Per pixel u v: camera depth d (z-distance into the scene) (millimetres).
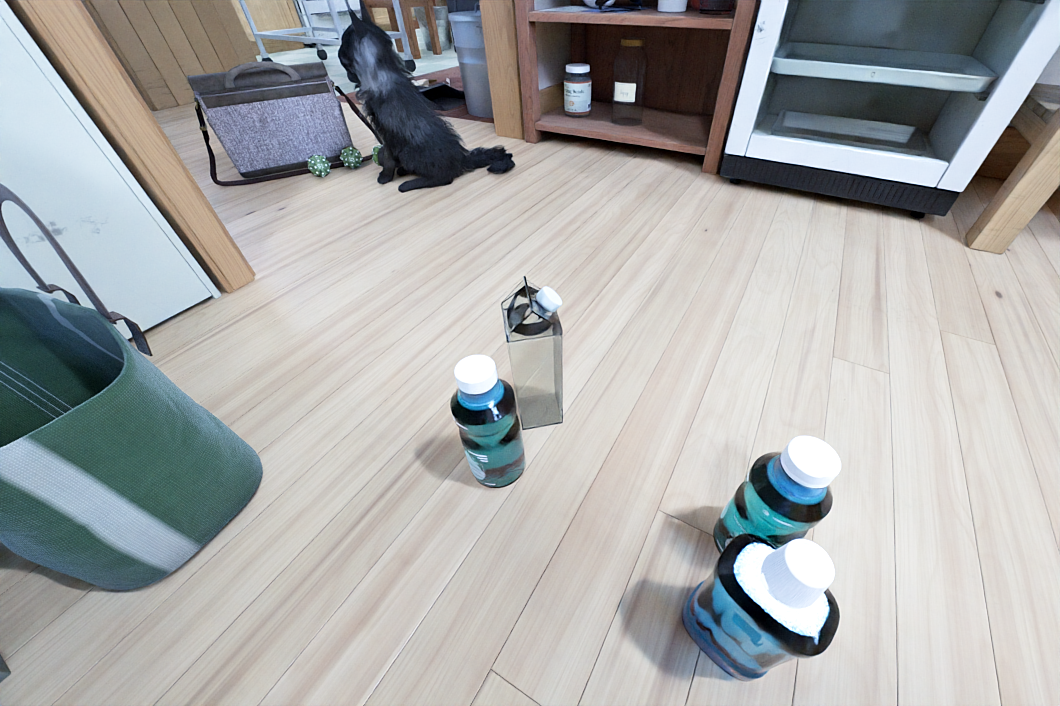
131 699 349
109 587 394
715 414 568
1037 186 777
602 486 492
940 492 480
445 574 423
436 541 447
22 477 289
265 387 614
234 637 383
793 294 772
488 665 367
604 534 451
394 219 1020
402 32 2378
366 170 1275
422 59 2898
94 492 328
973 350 657
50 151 540
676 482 495
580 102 1394
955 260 859
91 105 556
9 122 502
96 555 345
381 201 1100
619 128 1330
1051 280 804
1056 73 1019
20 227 540
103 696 350
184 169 680
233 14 2056
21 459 285
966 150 844
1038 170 763
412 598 407
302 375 631
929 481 491
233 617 395
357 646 378
